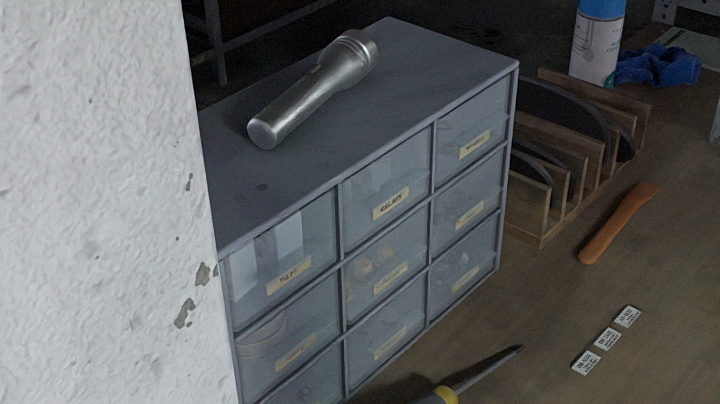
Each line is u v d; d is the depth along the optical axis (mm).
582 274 1024
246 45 3569
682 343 932
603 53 1249
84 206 322
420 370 906
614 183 1172
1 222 297
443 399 844
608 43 1241
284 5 3488
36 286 319
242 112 800
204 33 3293
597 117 1070
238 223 665
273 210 678
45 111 294
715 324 954
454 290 964
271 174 718
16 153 291
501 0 3896
